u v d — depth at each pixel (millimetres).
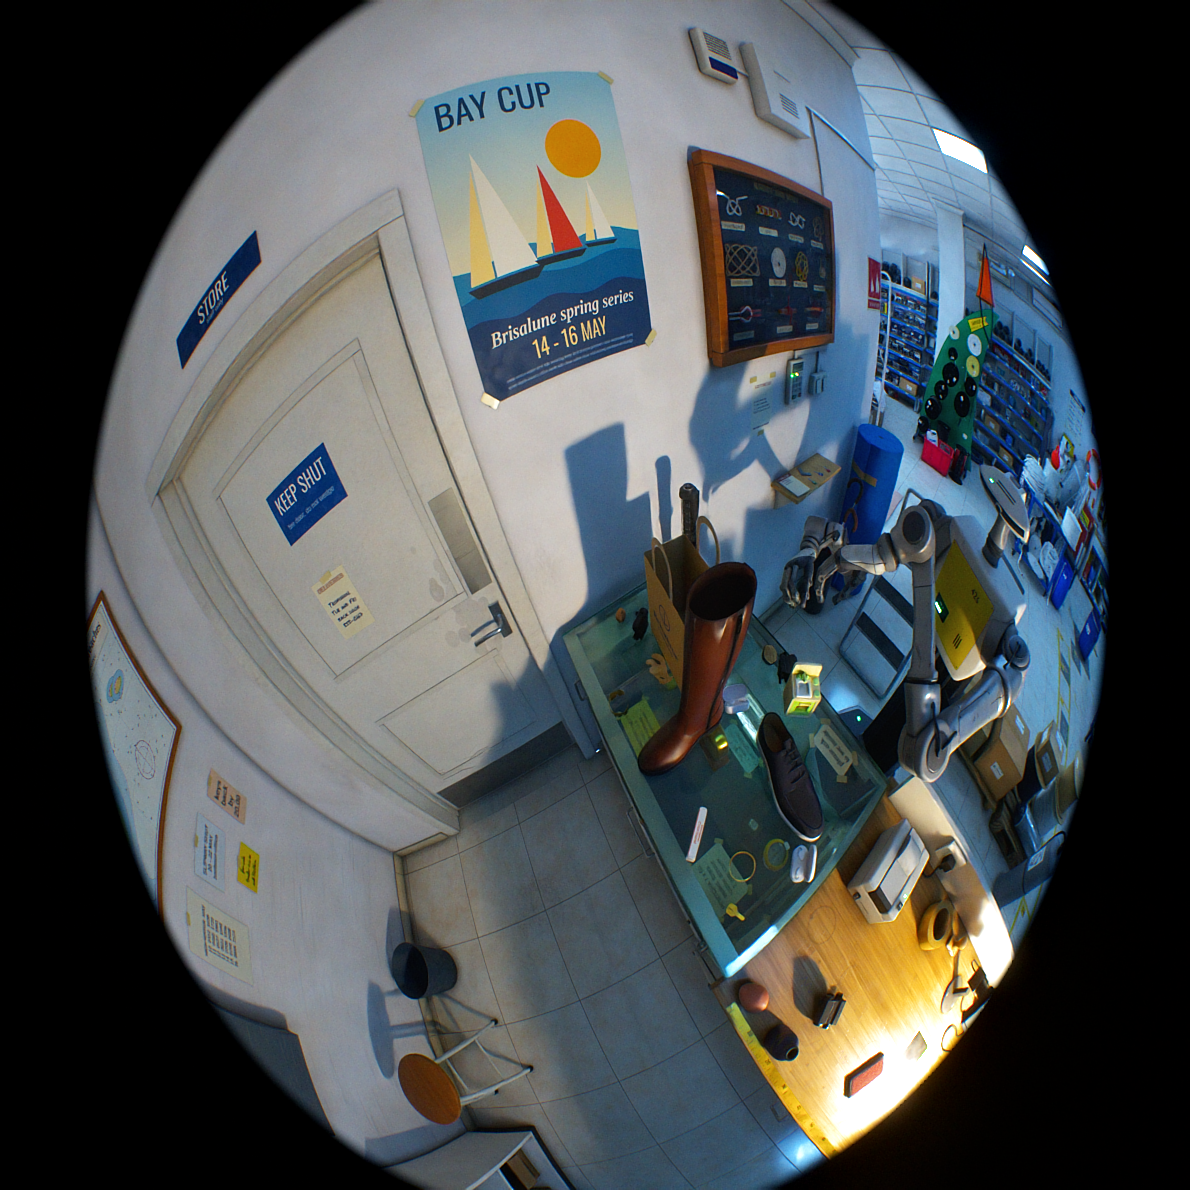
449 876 1394
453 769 1437
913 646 385
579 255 597
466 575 997
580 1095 557
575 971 1028
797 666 700
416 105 232
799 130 433
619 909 1204
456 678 1172
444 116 283
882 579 1470
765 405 1099
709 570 552
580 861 1393
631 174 520
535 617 1058
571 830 1507
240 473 459
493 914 1248
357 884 999
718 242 638
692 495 873
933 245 1649
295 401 498
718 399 988
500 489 812
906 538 373
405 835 1382
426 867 1429
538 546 951
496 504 826
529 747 1631
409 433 715
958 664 440
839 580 1949
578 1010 890
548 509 908
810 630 1878
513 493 835
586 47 256
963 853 225
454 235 461
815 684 681
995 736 618
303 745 816
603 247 607
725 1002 379
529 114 353
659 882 1251
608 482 958
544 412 767
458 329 575
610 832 1464
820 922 416
